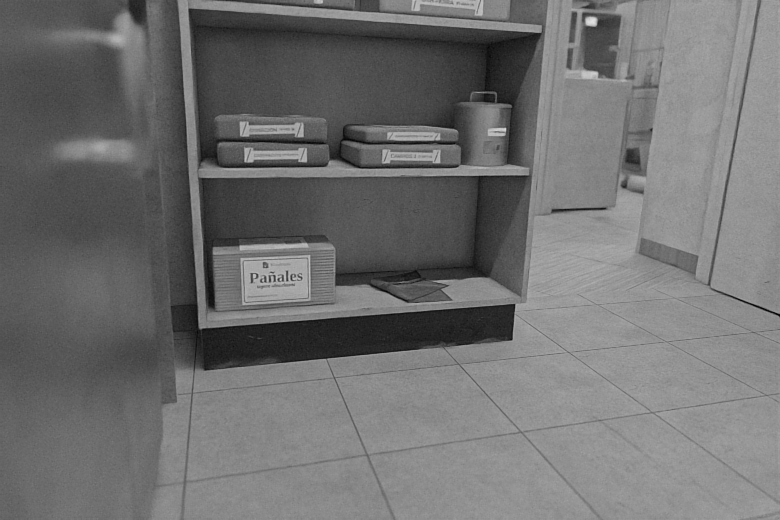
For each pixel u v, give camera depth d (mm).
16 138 333
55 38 426
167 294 1197
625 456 1113
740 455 1127
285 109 1571
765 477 1060
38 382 351
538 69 1429
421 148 1403
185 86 1196
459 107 1510
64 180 432
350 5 1284
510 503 971
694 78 2353
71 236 444
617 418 1250
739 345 1665
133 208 761
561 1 3304
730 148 2108
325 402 1282
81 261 471
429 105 1684
